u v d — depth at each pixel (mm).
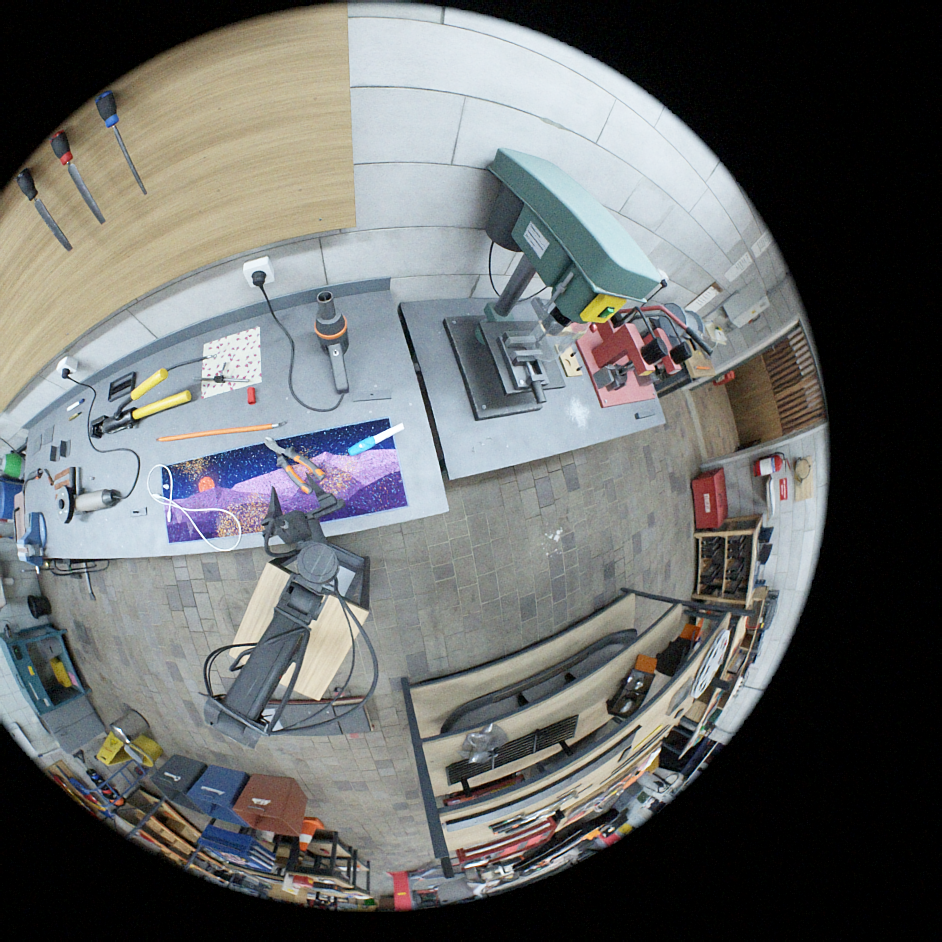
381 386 741
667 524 1501
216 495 685
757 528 624
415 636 1412
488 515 1541
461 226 575
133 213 272
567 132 203
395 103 219
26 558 476
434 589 1465
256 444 711
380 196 468
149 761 856
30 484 674
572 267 341
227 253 498
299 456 682
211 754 1134
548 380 610
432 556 1500
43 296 277
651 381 771
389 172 401
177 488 687
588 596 1428
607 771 291
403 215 532
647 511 1527
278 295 740
